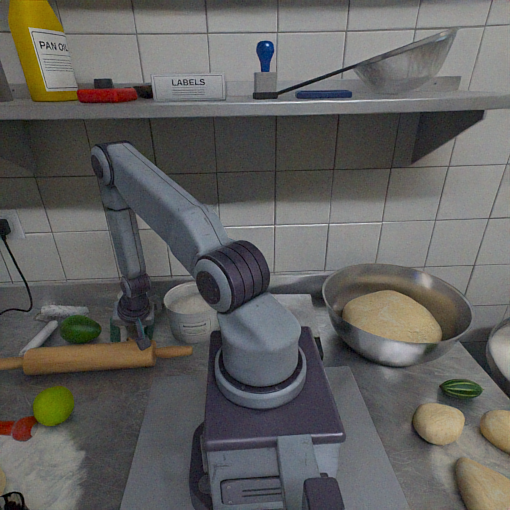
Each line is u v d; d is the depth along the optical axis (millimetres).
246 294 423
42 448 639
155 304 1036
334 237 986
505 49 792
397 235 991
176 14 735
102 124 826
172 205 464
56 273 1001
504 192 946
